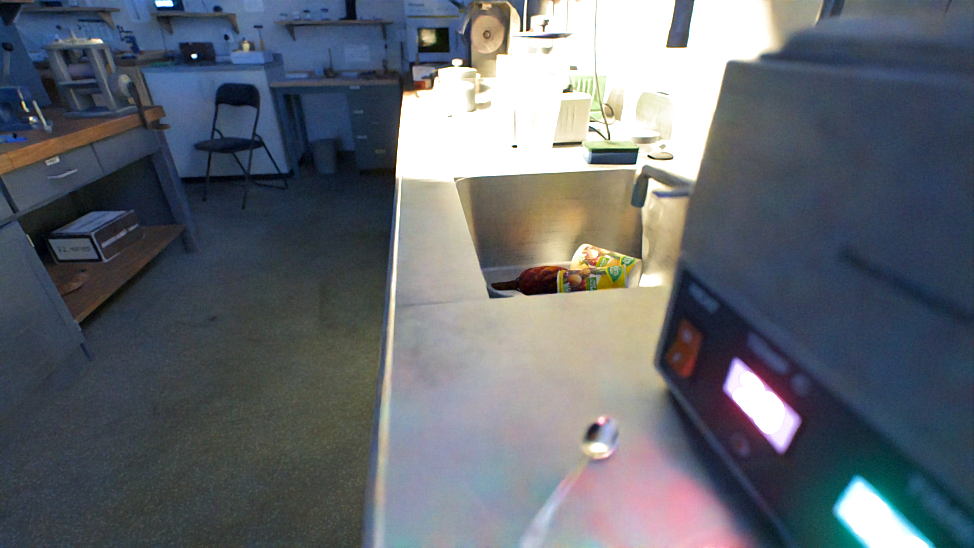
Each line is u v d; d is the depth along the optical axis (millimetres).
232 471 1274
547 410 293
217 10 3452
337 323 1915
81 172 1696
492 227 812
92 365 1685
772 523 212
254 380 1606
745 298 217
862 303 159
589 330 371
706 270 248
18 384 1375
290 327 1892
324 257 2474
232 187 3600
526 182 784
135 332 1869
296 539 1102
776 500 206
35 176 1492
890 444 152
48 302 1505
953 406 134
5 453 1335
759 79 196
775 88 188
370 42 3859
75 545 1094
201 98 3347
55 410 1486
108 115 1925
